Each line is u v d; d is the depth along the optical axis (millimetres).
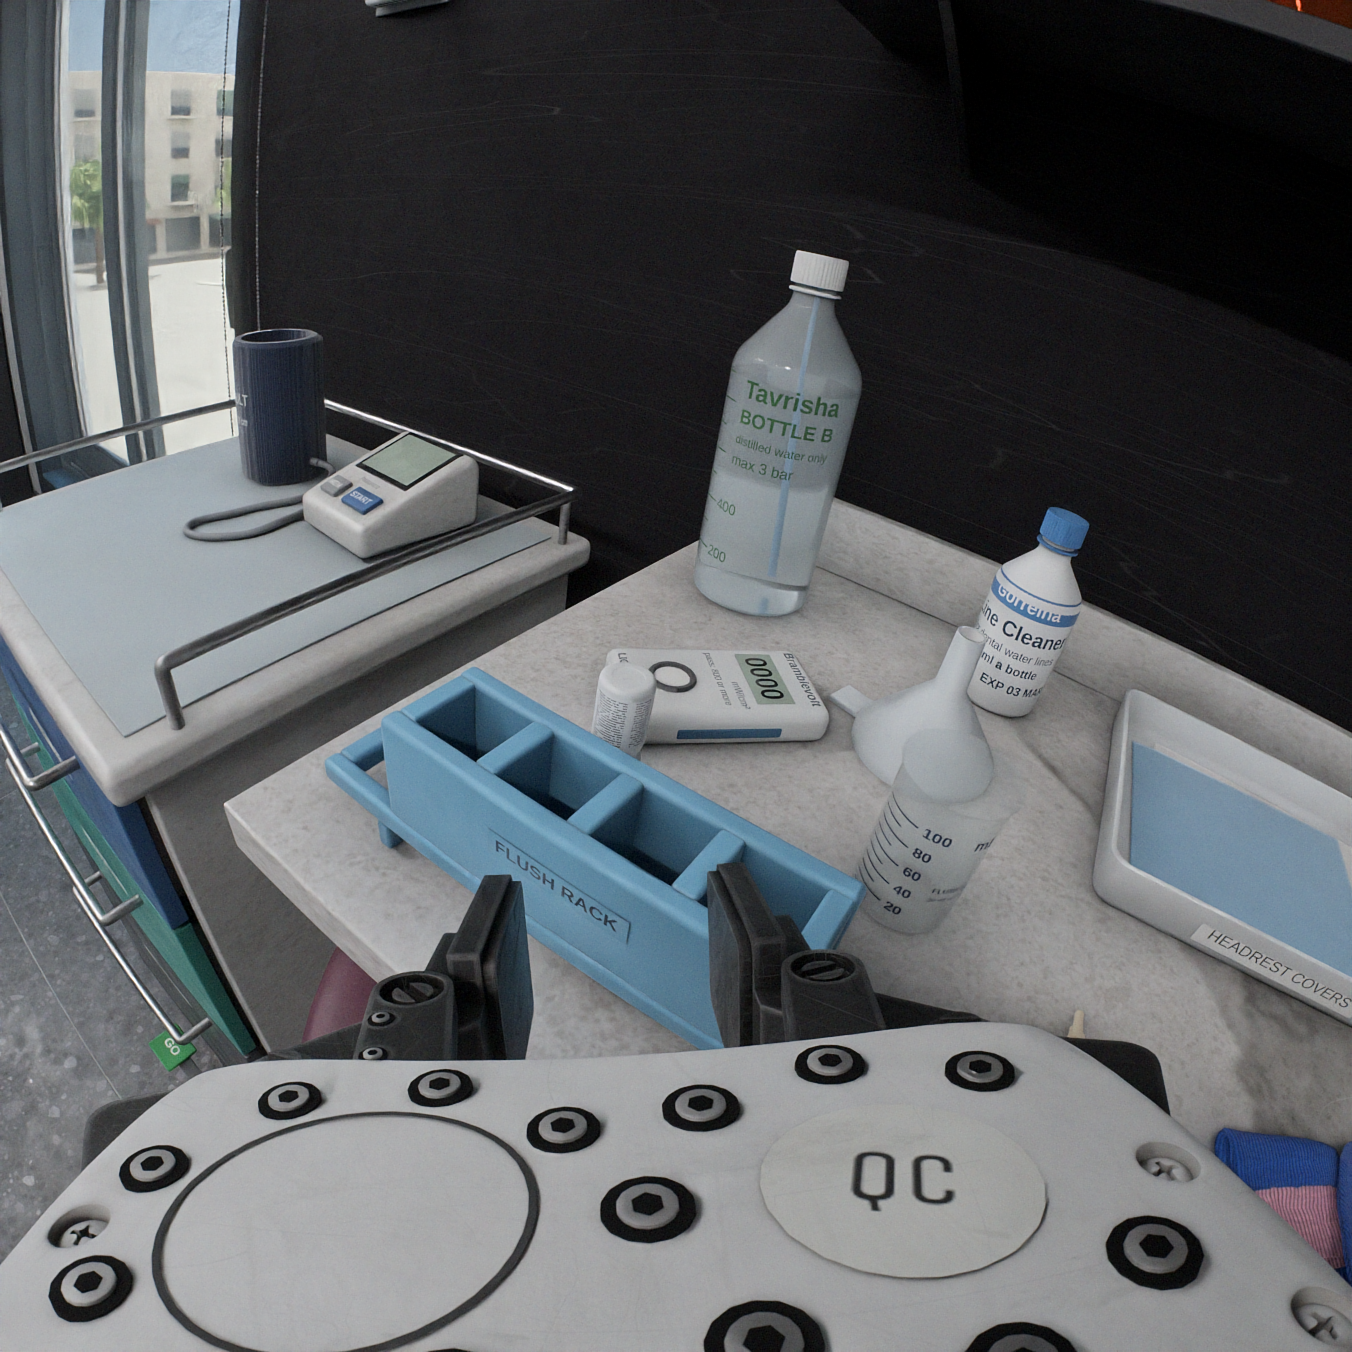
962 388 491
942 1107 53
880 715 408
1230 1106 237
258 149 753
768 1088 59
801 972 102
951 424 508
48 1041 891
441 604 516
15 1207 668
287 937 524
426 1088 59
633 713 304
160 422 660
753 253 530
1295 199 308
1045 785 409
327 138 710
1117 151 358
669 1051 247
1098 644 499
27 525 525
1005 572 436
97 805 423
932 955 298
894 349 506
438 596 523
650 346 617
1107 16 239
